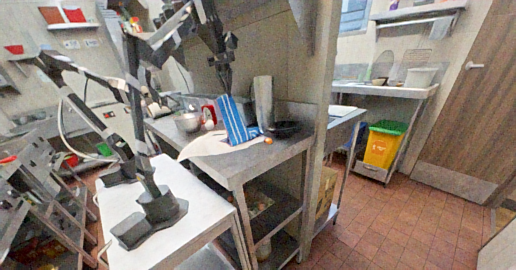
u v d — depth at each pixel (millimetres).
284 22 651
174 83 1819
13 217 981
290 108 797
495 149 1522
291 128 711
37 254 1343
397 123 1929
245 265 835
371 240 1537
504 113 1393
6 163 1086
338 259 1418
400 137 1882
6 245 784
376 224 1675
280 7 635
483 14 1319
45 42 2358
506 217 1635
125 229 494
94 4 2537
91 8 2533
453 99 1603
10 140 1490
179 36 465
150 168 505
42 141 1744
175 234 551
